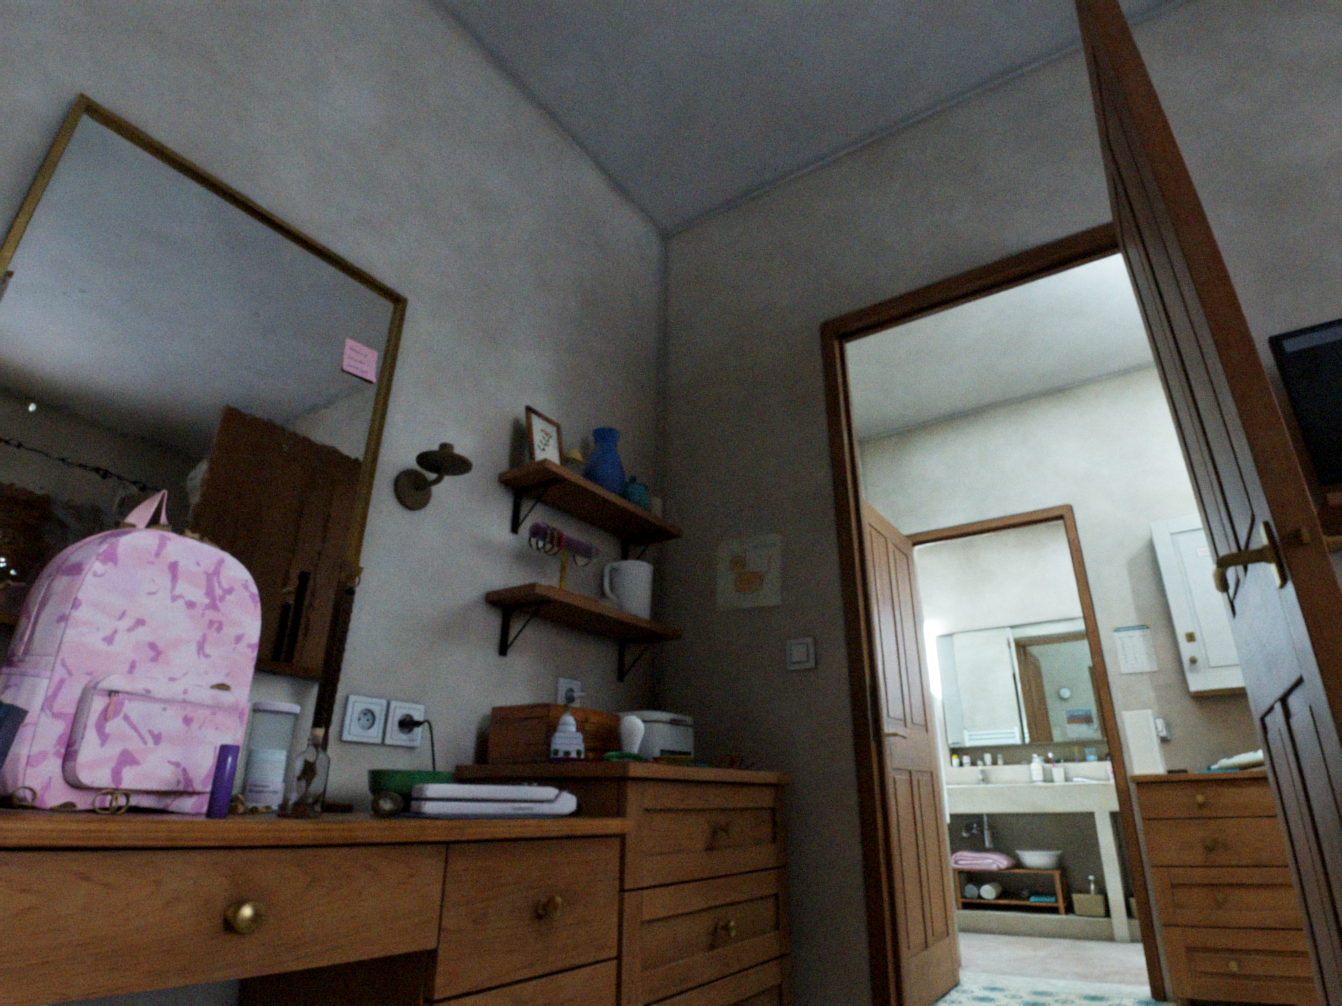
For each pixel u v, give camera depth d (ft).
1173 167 3.097
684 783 4.570
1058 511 11.738
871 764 5.612
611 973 3.606
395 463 5.004
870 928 5.217
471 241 6.130
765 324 7.711
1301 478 2.480
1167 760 9.815
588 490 5.934
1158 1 6.206
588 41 6.713
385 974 2.953
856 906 5.322
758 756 6.161
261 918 2.234
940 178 7.052
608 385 7.407
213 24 4.466
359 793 4.261
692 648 6.895
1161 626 10.388
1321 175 5.105
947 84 7.082
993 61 6.832
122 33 3.959
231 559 3.022
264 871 2.368
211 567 2.921
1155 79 6.097
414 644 4.820
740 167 8.104
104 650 2.474
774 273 7.878
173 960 2.086
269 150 4.650
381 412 4.867
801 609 6.391
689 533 7.367
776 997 4.967
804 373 7.212
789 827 5.808
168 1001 3.211
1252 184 5.371
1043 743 16.049
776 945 5.071
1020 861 15.240
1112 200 5.268
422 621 4.913
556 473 5.631
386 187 5.448
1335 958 3.045
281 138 4.745
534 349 6.536
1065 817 15.046
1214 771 8.555
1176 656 10.159
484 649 5.316
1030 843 15.249
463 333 5.824
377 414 4.879
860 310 7.079
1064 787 14.152
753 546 6.882
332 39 5.280
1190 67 5.948
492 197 6.485
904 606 11.756
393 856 2.774
